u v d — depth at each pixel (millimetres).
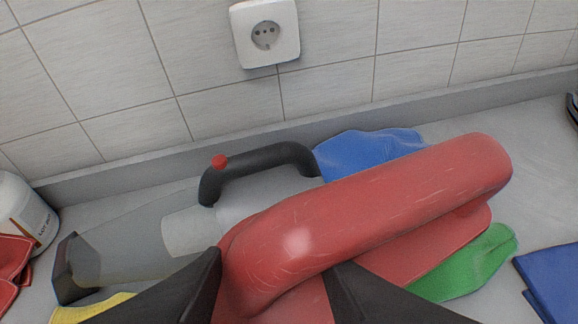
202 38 381
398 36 436
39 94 374
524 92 539
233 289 108
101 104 409
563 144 468
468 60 491
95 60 366
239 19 350
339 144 481
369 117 500
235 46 374
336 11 392
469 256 318
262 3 344
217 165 303
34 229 407
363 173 107
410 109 507
